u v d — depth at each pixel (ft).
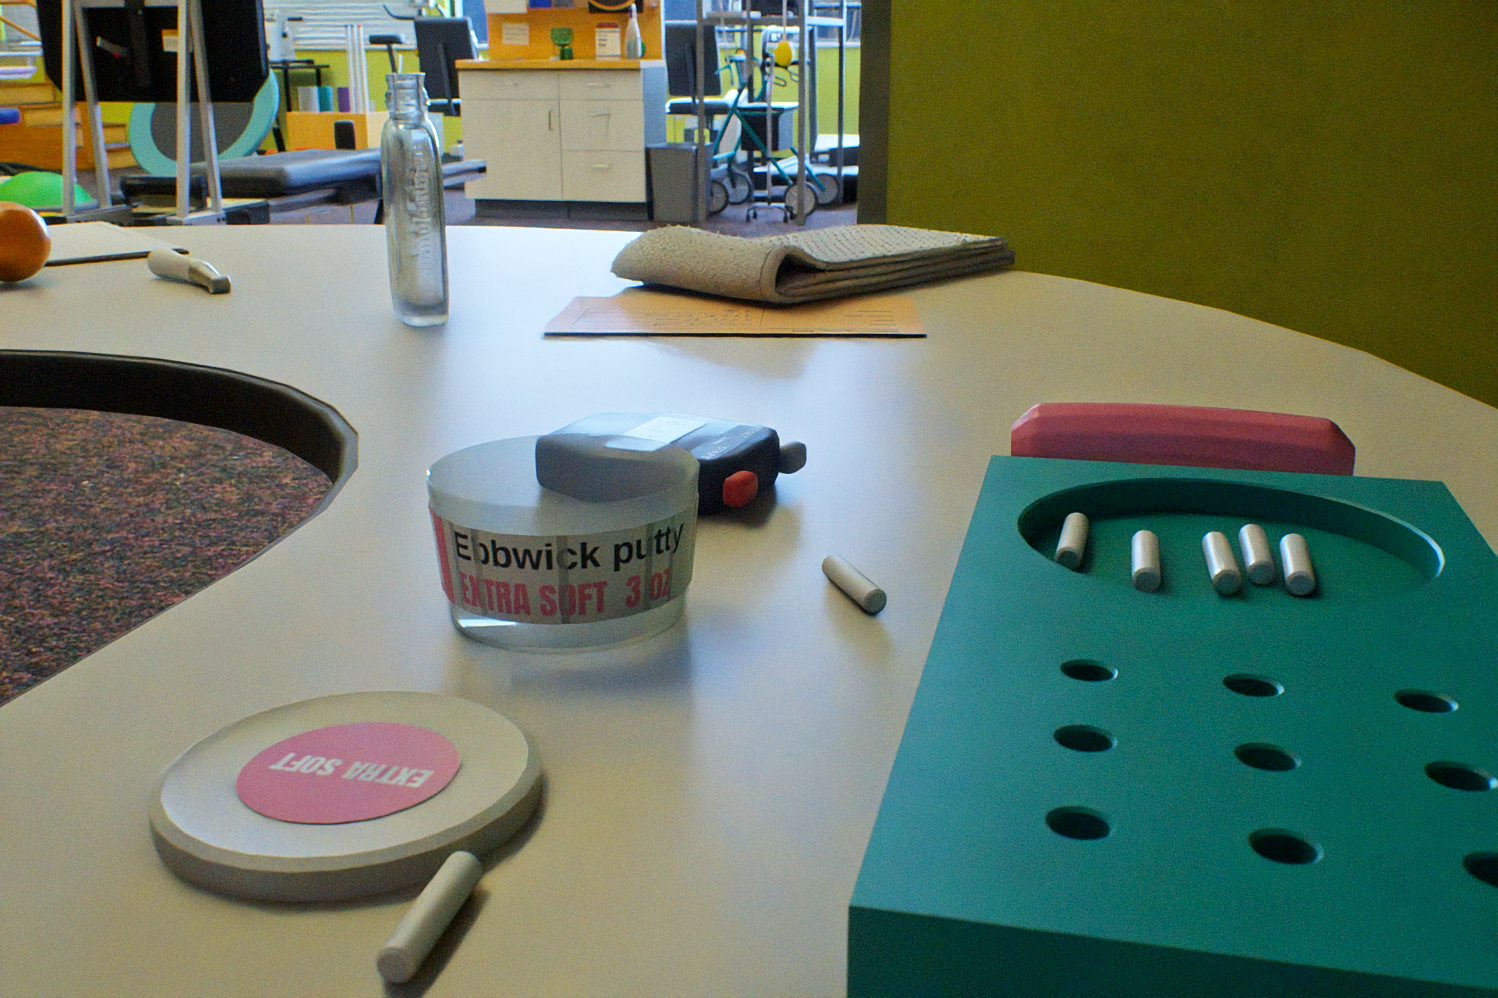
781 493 1.666
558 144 25.203
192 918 0.861
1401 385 2.170
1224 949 0.692
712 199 26.236
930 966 0.729
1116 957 0.703
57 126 36.547
